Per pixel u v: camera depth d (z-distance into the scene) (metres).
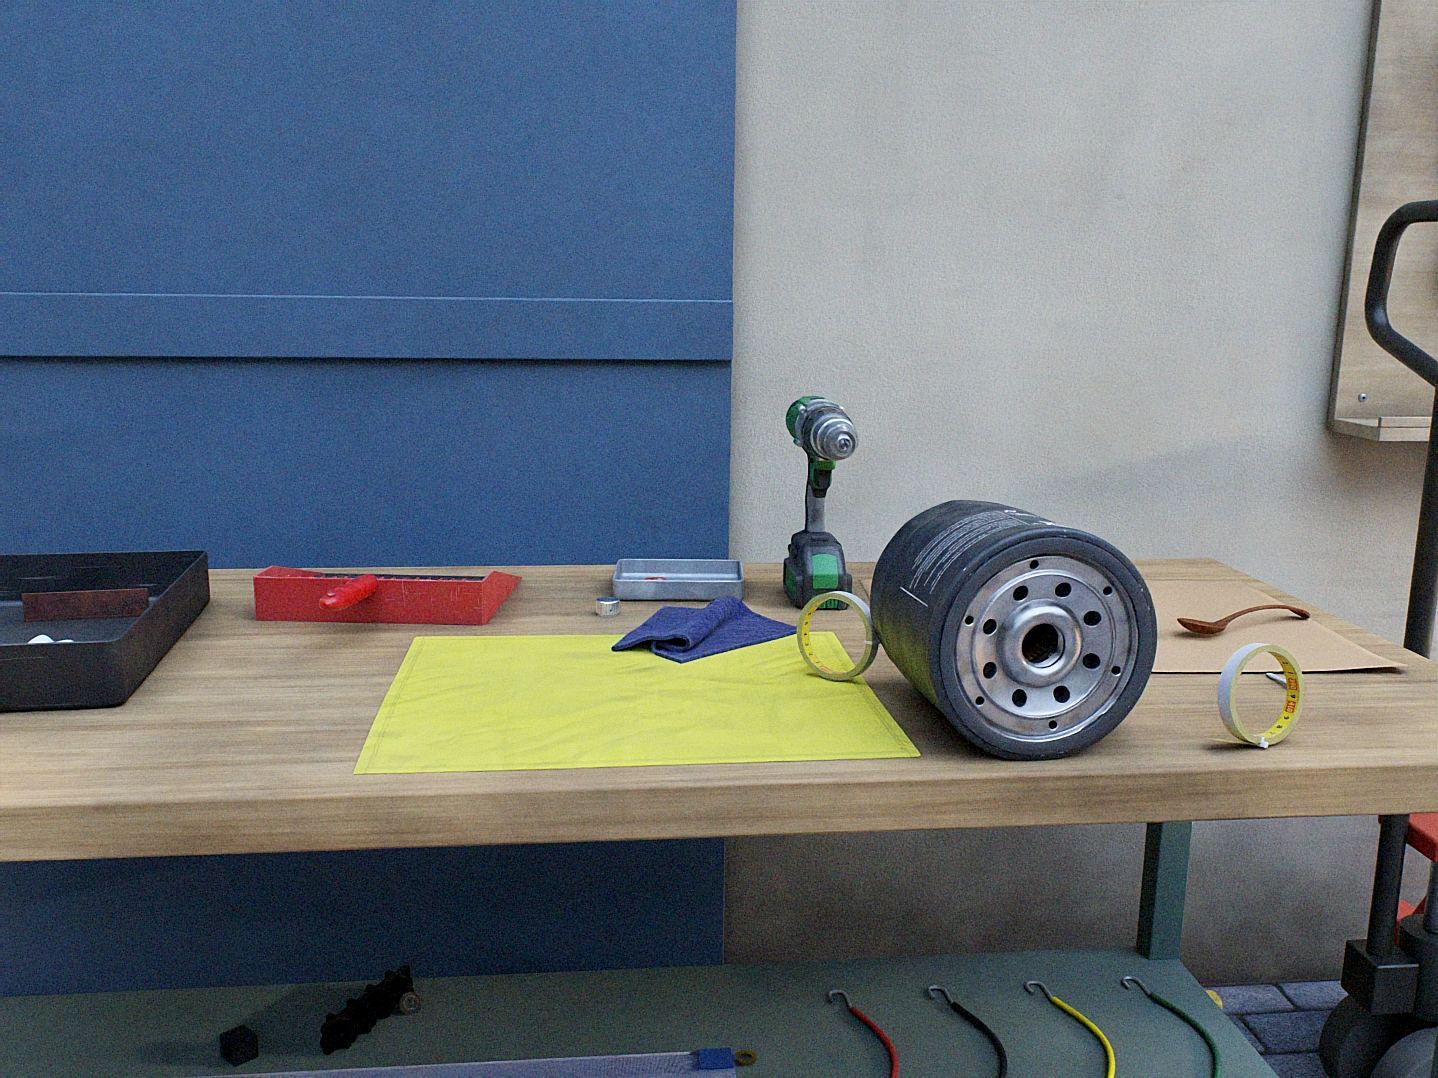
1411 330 1.858
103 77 1.579
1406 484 1.928
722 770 0.969
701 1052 1.531
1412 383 1.875
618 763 0.978
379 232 1.652
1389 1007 1.635
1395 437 1.770
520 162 1.652
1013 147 1.760
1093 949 1.787
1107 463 1.871
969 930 2.008
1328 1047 1.747
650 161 1.669
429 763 0.973
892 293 1.784
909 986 1.688
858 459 1.829
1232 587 1.559
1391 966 1.623
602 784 0.941
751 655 1.256
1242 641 1.329
